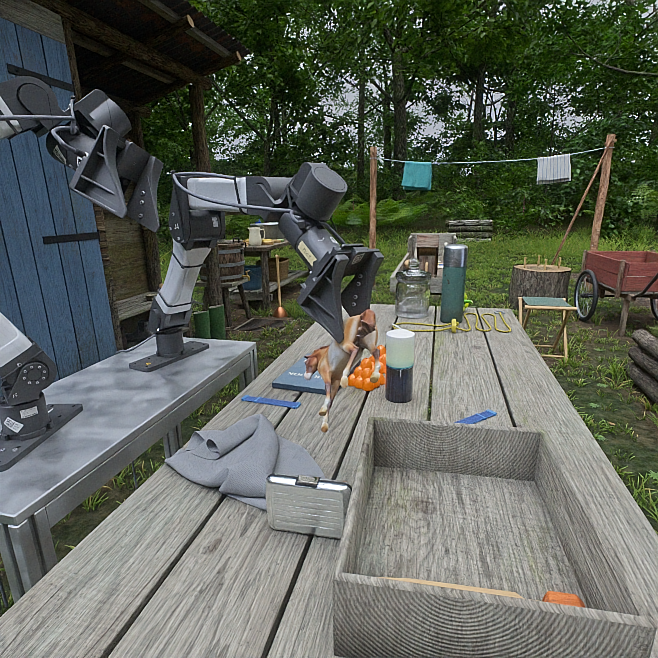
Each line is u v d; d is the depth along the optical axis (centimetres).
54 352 206.8
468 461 63.6
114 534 55.1
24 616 44.4
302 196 61.1
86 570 49.8
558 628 34.5
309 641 41.1
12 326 65.4
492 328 141.6
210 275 358.7
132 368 99.8
